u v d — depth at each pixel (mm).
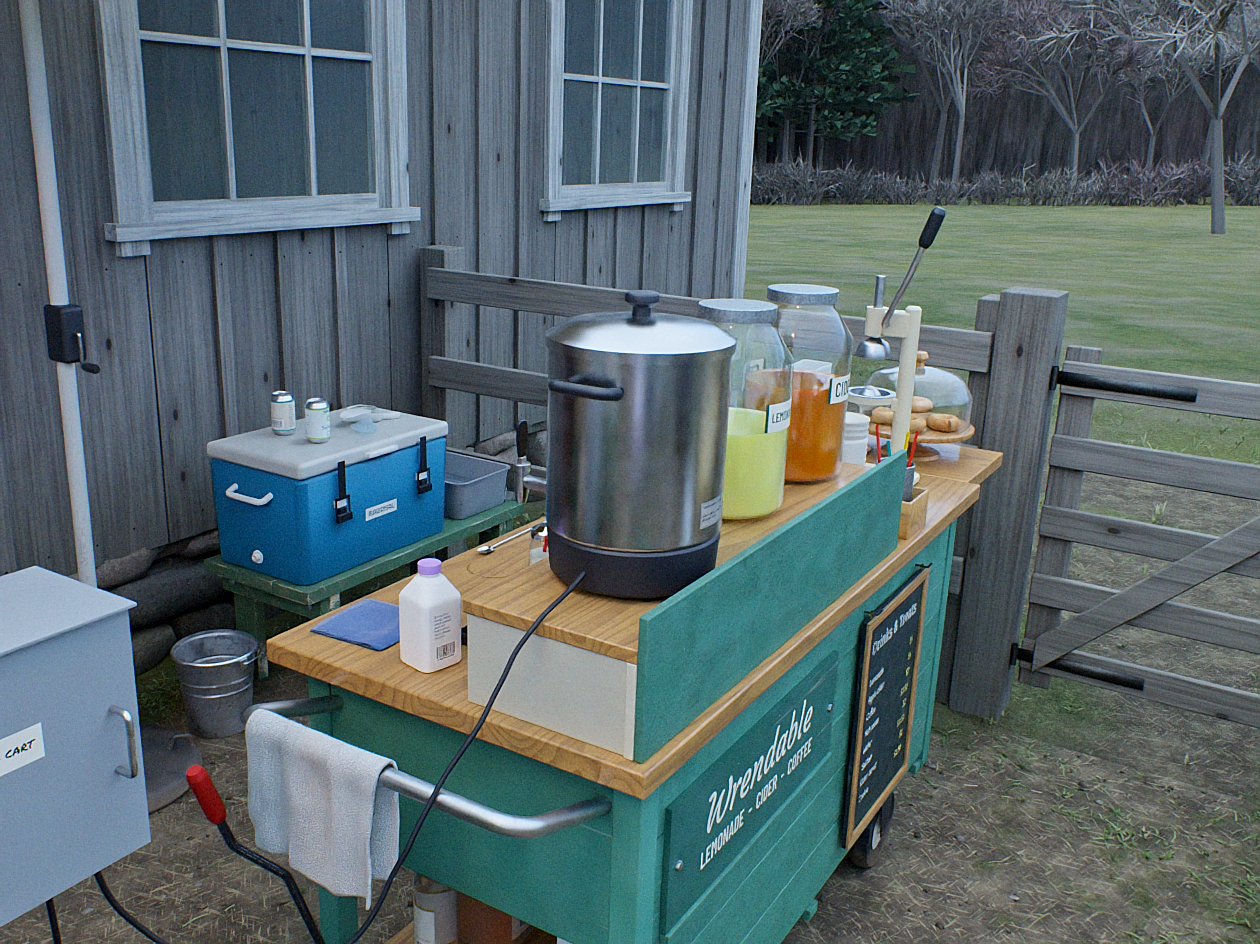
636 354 1401
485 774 1615
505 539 2151
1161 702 3213
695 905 1660
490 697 1416
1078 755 3240
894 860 2744
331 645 1708
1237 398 2938
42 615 1121
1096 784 3100
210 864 2643
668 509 1470
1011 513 3250
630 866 1506
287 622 3898
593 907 1564
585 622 1454
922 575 2374
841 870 2700
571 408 1462
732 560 1555
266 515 3199
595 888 1554
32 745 1096
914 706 2607
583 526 1491
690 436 1454
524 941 2068
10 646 1055
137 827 1220
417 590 1614
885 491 2066
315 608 3234
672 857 1567
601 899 1552
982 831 2872
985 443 3243
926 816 2927
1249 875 2734
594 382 1430
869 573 2063
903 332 2459
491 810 1361
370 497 3340
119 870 2611
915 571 2405
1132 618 3183
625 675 1403
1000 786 3075
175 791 2875
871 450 2873
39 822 1118
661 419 1432
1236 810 3001
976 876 2695
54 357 2612
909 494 2269
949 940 2477
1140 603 3160
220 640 3292
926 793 3030
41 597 1163
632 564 1487
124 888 2551
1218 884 2697
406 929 2088
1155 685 3211
